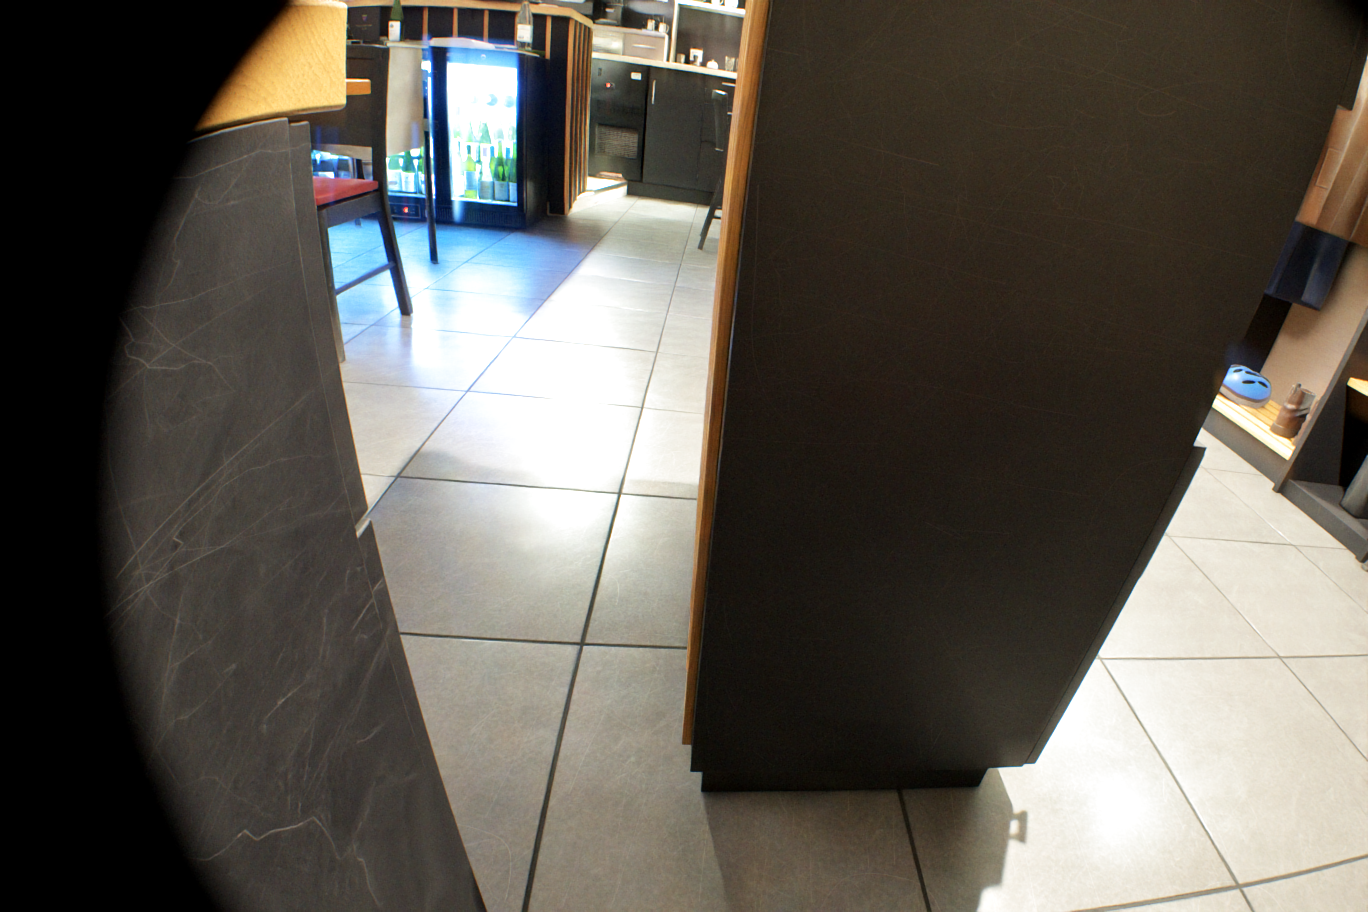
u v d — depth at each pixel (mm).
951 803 880
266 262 178
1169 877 824
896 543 613
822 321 486
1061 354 528
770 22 375
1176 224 478
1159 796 943
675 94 4724
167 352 138
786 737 751
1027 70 407
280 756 202
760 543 592
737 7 4859
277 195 177
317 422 220
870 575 631
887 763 806
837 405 526
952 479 582
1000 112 421
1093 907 774
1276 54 412
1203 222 479
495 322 2140
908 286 480
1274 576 1598
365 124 1693
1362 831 924
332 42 185
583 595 1102
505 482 1347
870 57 393
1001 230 466
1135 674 1180
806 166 425
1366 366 1861
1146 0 388
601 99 4674
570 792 792
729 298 505
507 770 799
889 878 772
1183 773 989
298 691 215
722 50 5022
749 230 443
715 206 3536
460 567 1101
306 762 220
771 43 381
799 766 785
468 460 1392
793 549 601
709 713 710
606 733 878
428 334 1960
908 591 650
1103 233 476
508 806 758
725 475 547
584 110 3944
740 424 523
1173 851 861
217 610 168
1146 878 819
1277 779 1003
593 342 2127
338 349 1667
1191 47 407
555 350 2013
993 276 484
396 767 304
